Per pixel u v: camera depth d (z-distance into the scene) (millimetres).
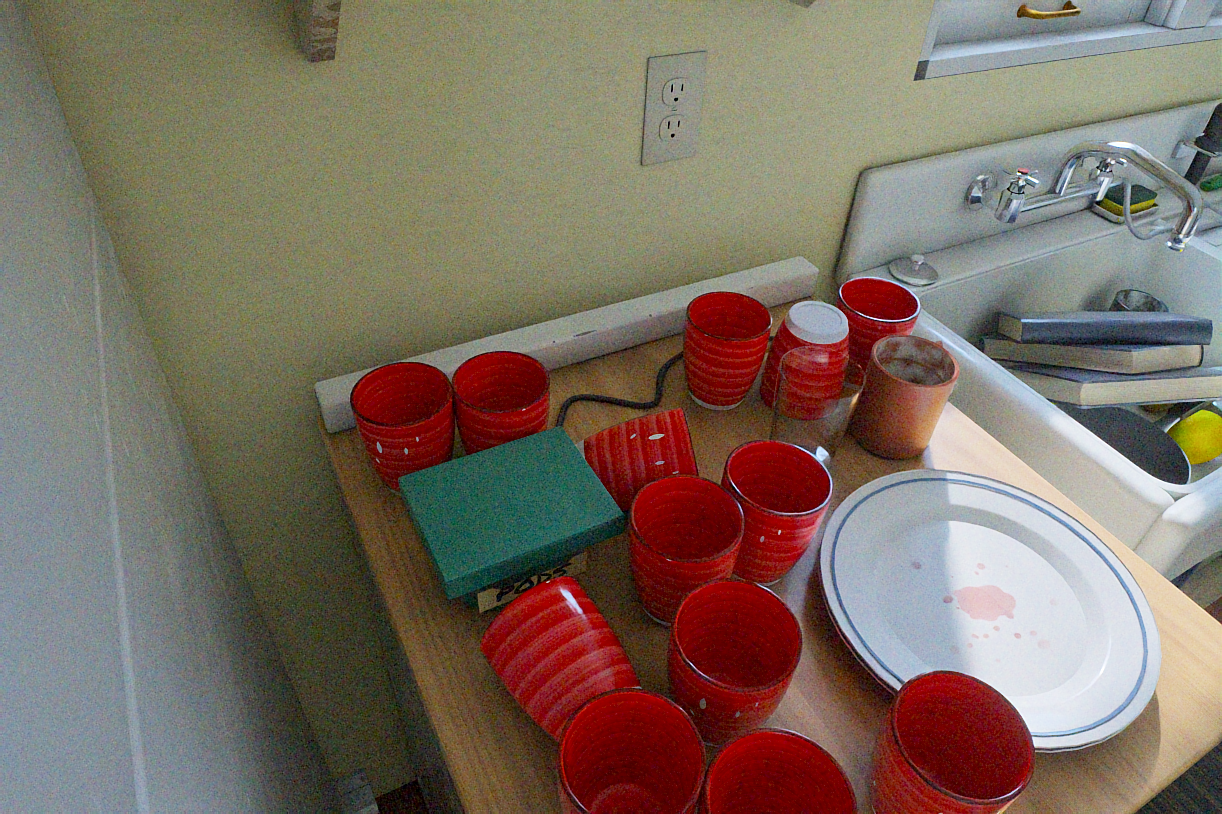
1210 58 1279
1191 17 1187
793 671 493
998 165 1124
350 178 722
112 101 595
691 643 569
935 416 751
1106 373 1015
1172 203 1348
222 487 856
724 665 588
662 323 901
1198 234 1294
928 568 668
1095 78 1161
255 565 945
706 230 972
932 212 1115
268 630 946
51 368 313
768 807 503
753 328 820
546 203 840
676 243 961
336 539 984
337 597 1047
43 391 291
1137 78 1213
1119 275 1336
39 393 285
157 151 631
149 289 693
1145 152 1007
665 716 480
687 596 530
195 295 717
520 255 863
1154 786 543
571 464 640
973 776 512
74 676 228
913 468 776
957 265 1141
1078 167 1193
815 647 620
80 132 596
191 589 488
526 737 554
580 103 788
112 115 600
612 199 877
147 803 259
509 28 709
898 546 685
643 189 889
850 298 860
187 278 704
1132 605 630
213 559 642
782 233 1039
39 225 367
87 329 411
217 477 845
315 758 1015
